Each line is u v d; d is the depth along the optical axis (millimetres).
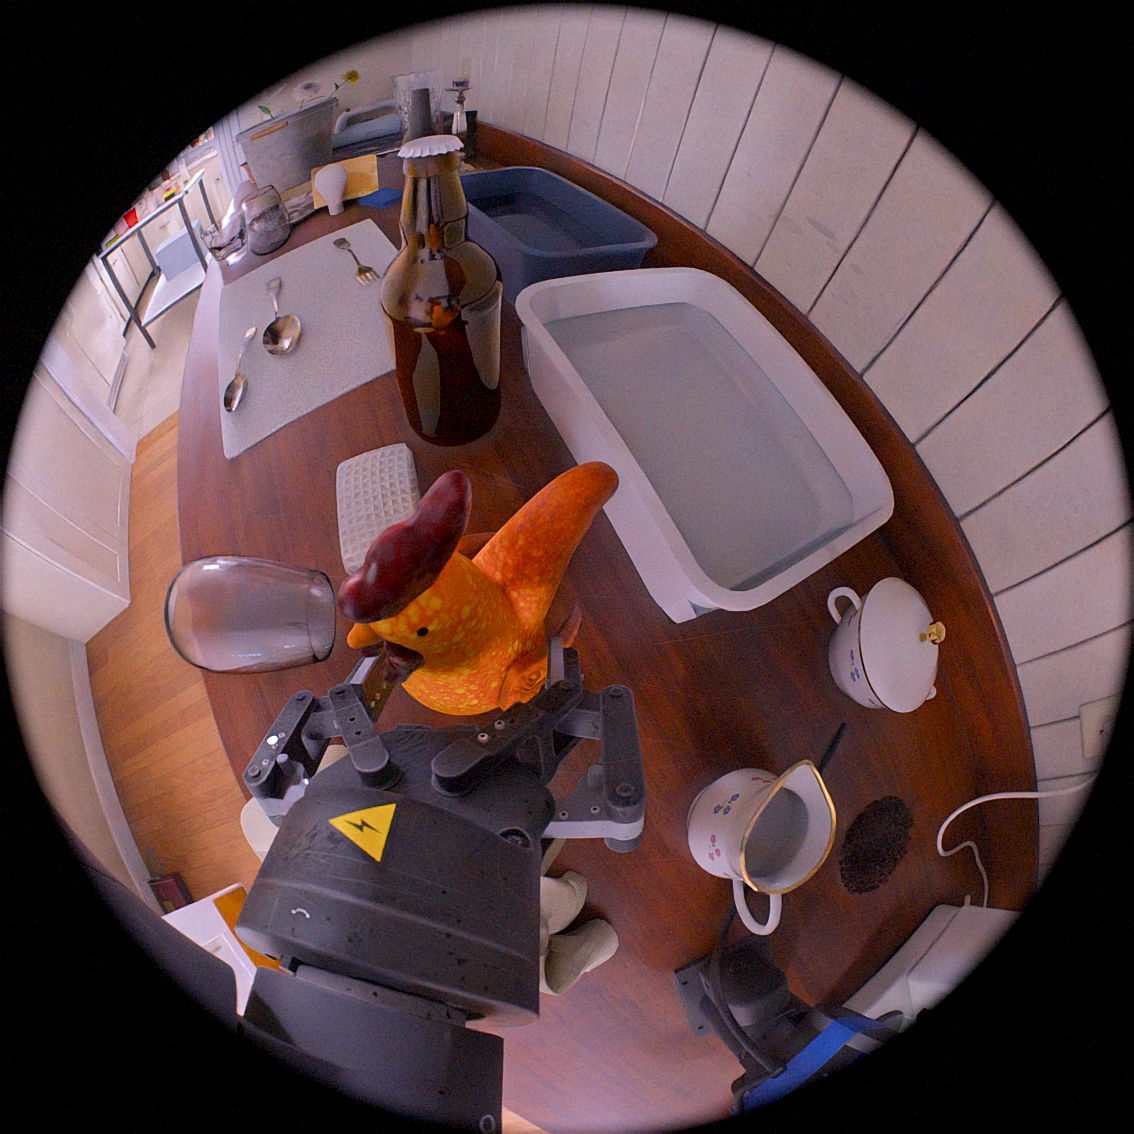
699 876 243
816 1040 90
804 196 231
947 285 171
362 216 463
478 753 119
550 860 237
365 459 295
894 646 232
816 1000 194
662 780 265
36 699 501
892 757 284
